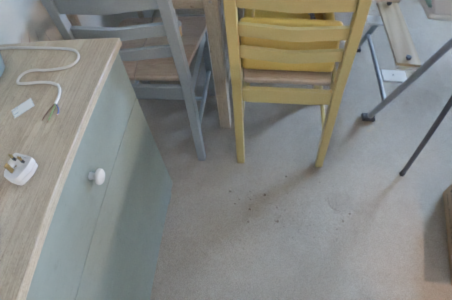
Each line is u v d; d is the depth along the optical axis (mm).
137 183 964
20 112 657
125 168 874
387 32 1409
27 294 483
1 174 574
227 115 1511
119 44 769
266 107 1653
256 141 1546
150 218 1089
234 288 1194
